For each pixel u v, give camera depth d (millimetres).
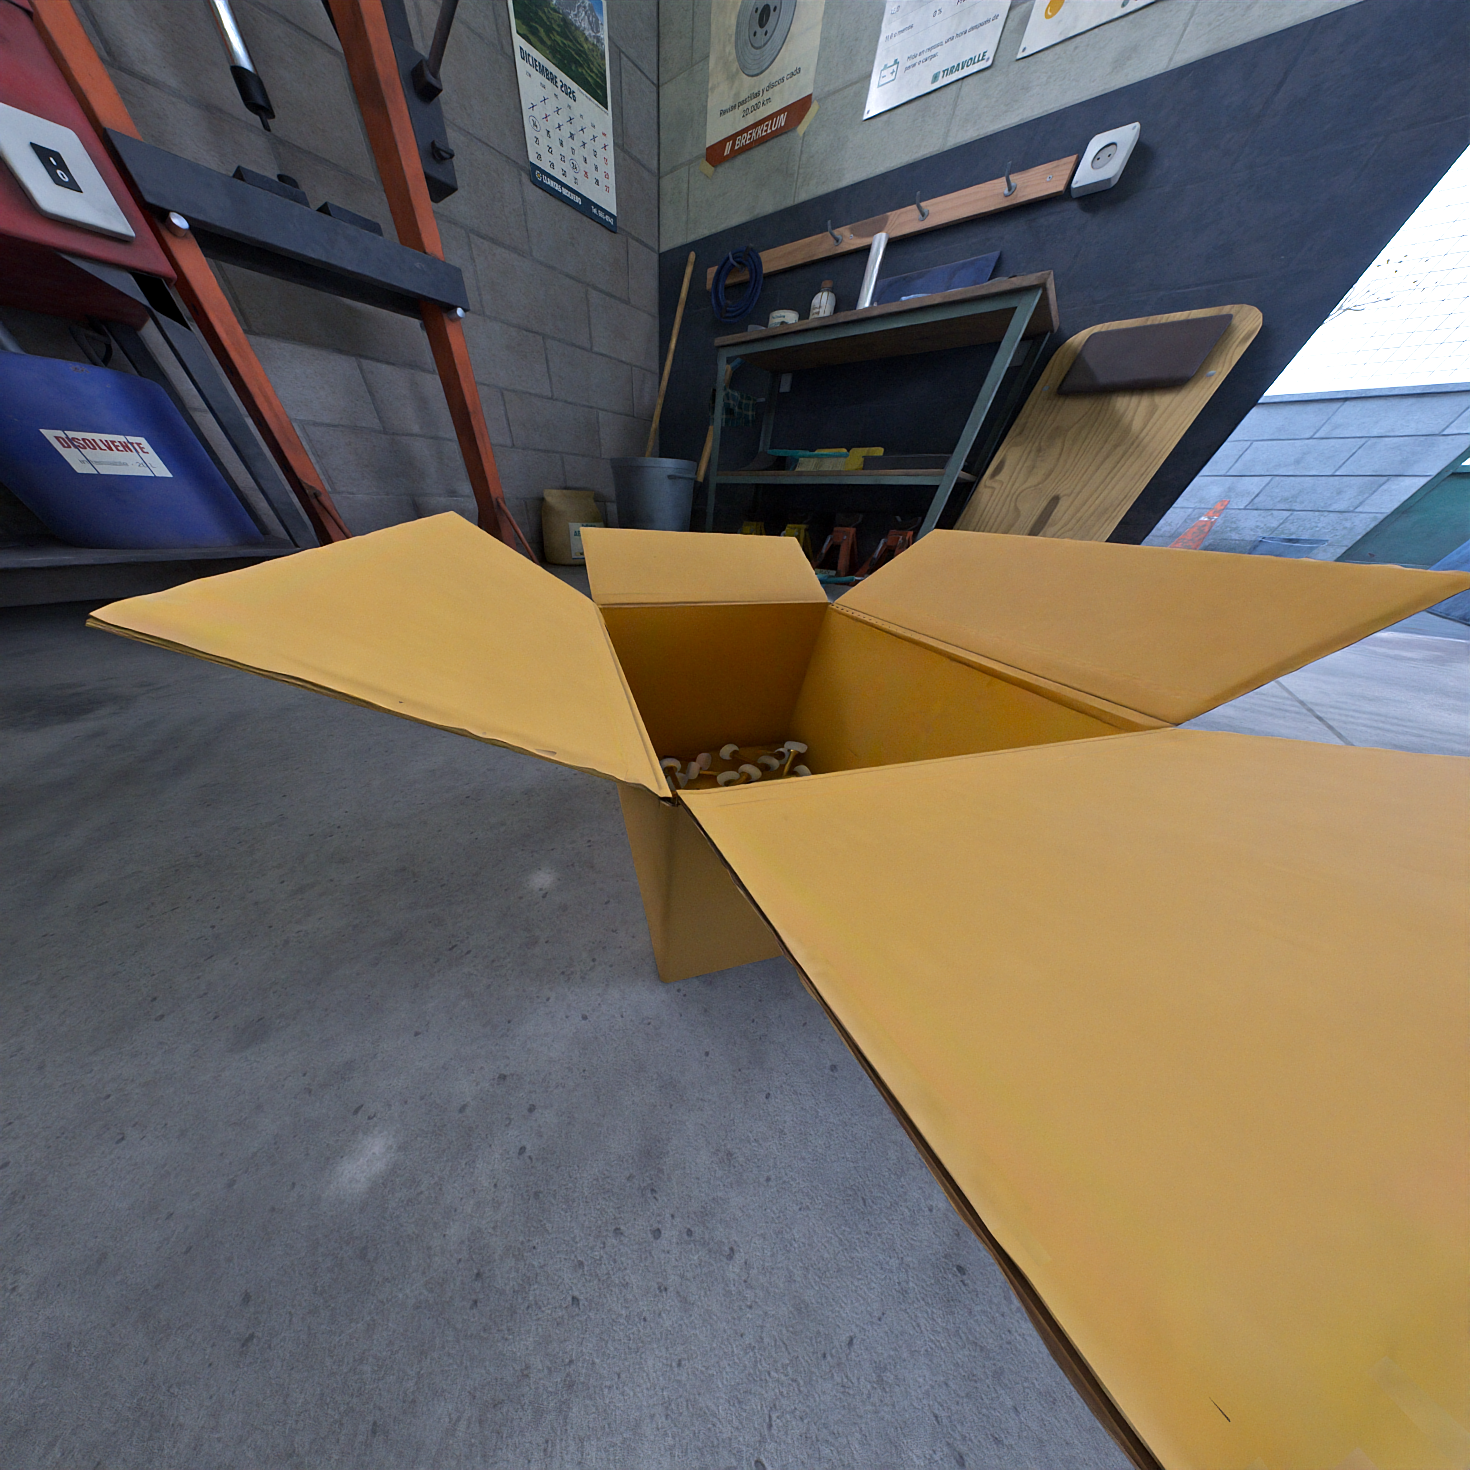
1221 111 815
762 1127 190
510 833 349
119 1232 157
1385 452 2015
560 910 286
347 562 109
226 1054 207
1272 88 778
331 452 1143
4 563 624
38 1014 220
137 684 580
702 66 1181
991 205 1018
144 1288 146
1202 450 1051
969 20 911
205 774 406
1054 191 958
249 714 515
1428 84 708
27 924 264
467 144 1041
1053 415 1100
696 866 139
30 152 479
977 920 54
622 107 1223
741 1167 178
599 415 1641
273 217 710
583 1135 185
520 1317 144
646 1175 175
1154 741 136
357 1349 137
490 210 1130
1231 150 830
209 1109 189
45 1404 127
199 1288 147
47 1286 146
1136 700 171
